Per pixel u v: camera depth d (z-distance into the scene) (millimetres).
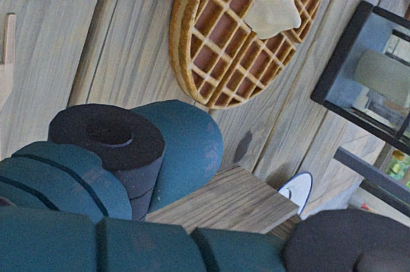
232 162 483
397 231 59
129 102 309
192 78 317
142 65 299
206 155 143
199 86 329
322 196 4363
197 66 321
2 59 217
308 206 4122
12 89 230
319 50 507
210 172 148
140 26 279
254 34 351
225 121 425
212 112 403
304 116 578
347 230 56
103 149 117
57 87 253
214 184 445
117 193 110
